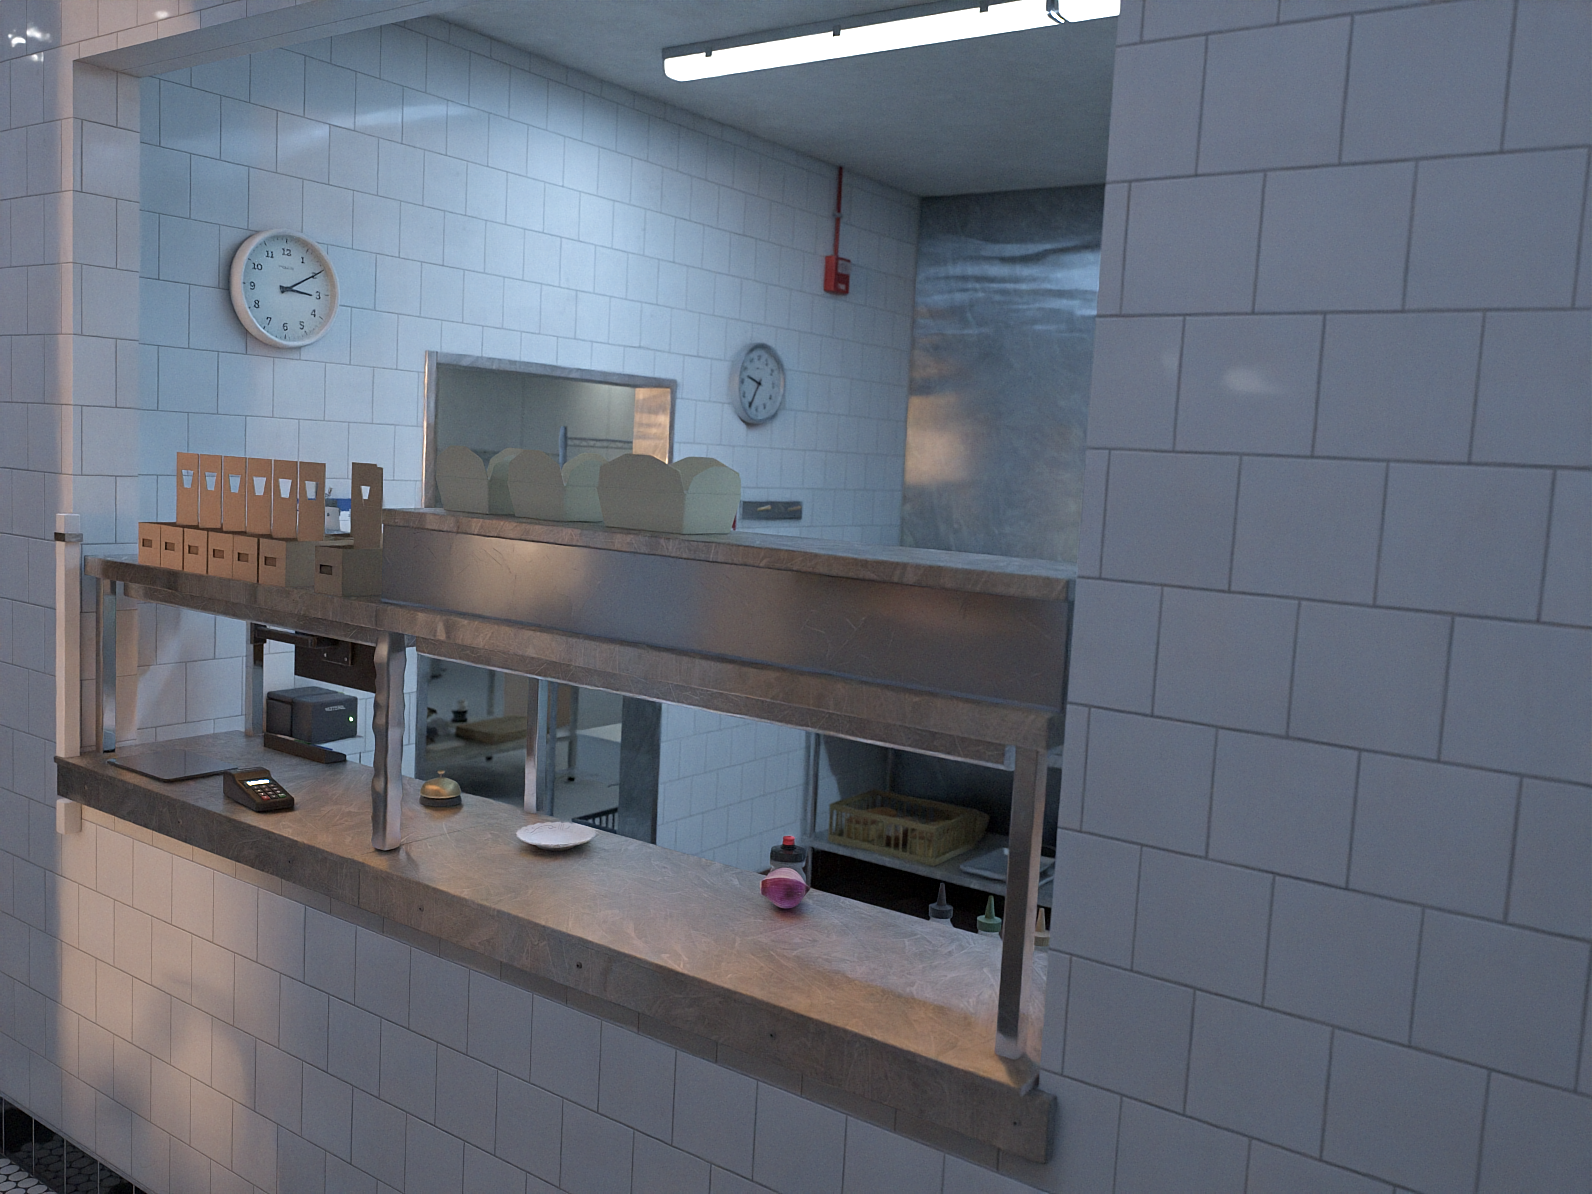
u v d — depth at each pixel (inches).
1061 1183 66.63
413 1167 96.08
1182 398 61.16
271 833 101.08
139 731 130.42
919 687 71.52
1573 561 52.54
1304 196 57.66
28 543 124.19
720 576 78.95
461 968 91.98
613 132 173.85
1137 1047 63.97
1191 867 62.01
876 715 71.63
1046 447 224.43
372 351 147.55
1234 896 60.92
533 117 162.73
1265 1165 60.72
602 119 172.04
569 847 100.42
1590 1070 53.08
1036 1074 67.25
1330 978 58.66
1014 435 227.70
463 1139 92.76
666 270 184.67
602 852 100.12
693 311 190.07
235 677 138.13
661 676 80.27
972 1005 75.40
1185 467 61.24
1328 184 57.07
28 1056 129.25
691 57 154.25
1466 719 55.02
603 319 175.80
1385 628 56.64
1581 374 52.07
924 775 241.24
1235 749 60.56
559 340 169.88
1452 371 54.68
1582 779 52.74
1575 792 52.90
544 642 85.86
